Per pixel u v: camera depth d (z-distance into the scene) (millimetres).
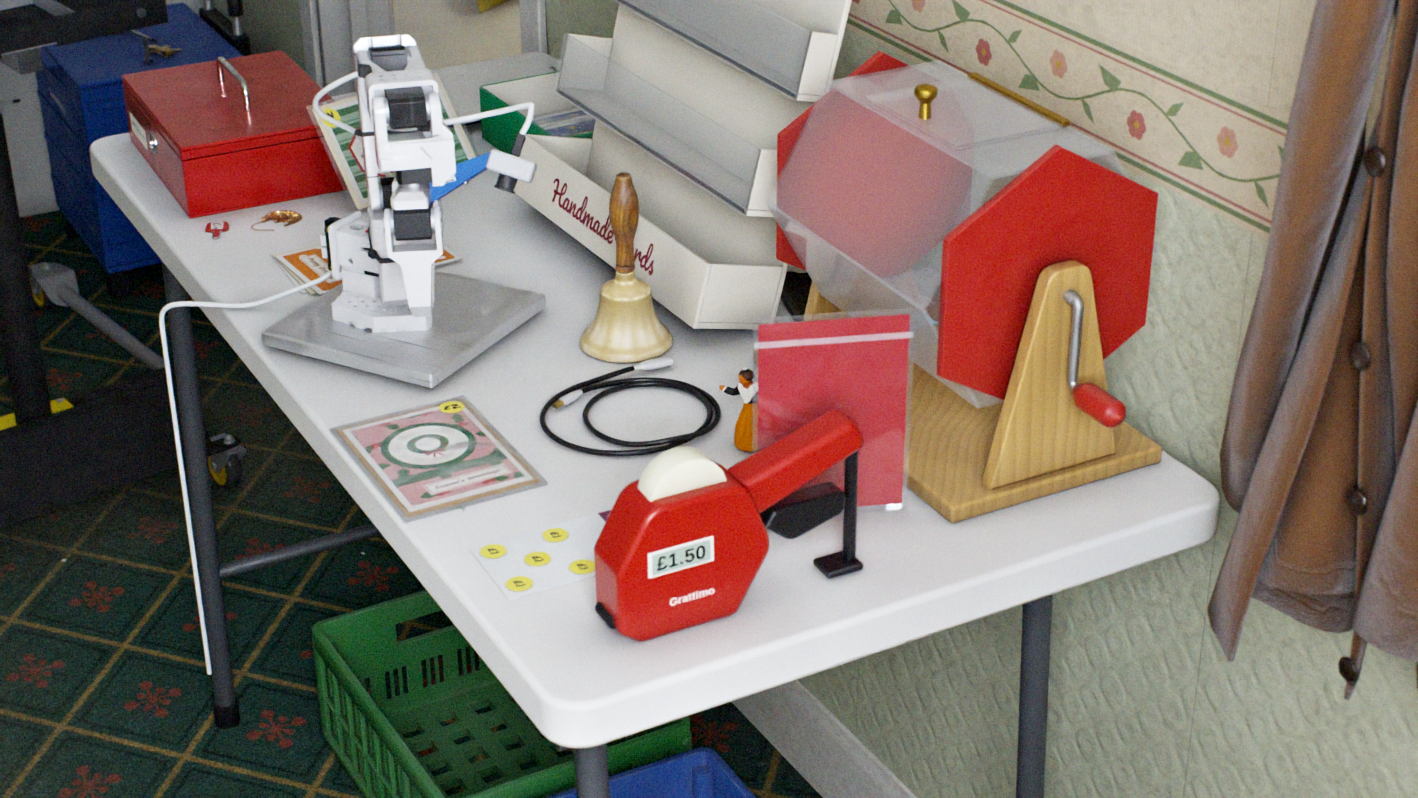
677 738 2339
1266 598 1517
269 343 1873
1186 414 1742
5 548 2999
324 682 2527
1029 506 1632
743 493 1456
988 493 1620
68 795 2508
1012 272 1573
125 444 3019
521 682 1449
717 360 1856
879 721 2340
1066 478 1646
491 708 2654
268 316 1941
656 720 1443
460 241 2090
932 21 1936
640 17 2084
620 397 1796
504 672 1476
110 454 3001
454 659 2639
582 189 2022
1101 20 1722
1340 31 1217
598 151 2154
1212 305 1682
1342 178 1290
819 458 1484
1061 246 1586
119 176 2248
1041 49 1802
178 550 2991
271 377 1856
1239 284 1648
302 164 2175
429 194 1667
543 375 1833
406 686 2698
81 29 2725
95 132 3580
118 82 3563
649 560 1441
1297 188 1283
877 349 1563
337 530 3036
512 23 3854
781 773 2536
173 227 2126
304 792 2510
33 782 2530
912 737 2282
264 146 2190
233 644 2784
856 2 2043
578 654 1460
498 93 2327
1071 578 1590
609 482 1669
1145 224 1617
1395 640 1332
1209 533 1648
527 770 2525
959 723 2186
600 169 2151
